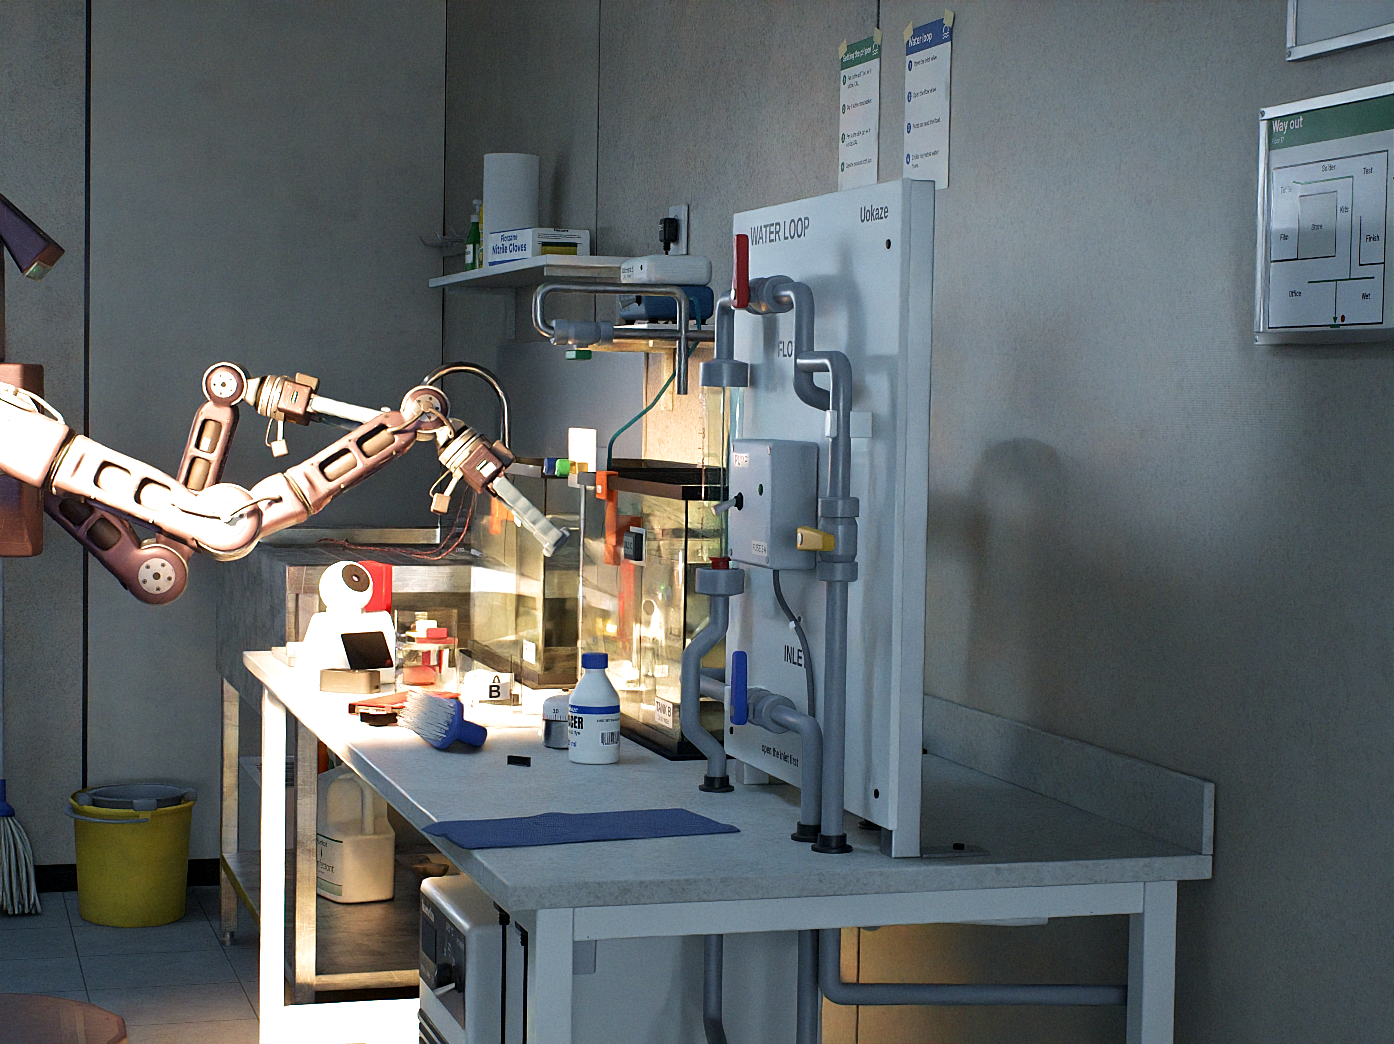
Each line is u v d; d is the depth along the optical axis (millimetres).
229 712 5277
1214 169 2399
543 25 5063
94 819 5430
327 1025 3990
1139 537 2547
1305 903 2237
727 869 2273
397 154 5989
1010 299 2855
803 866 2294
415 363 6029
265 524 3322
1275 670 2288
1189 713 2445
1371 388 2136
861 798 2388
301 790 4187
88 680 5840
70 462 3276
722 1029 2713
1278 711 2283
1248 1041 2334
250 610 4674
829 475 2359
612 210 4542
